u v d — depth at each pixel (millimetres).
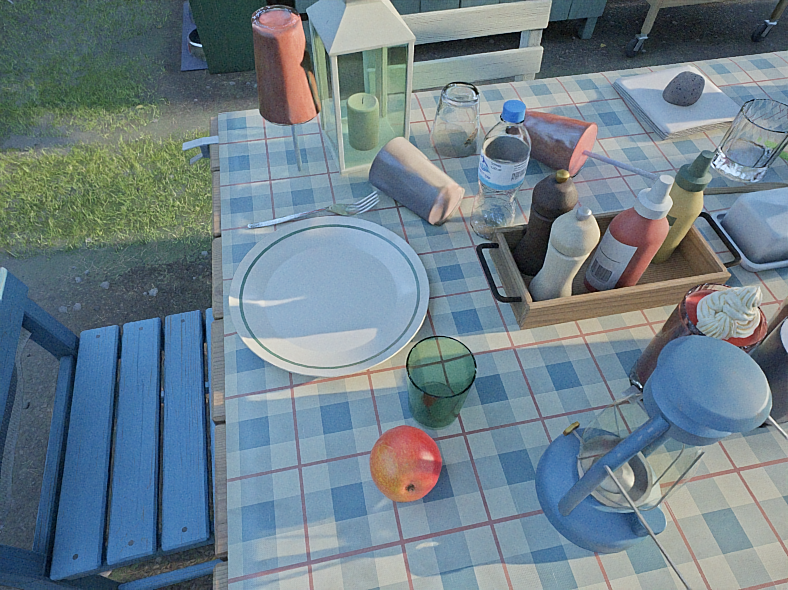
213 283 718
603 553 525
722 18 2659
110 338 998
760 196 743
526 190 833
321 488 559
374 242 745
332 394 623
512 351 661
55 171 1923
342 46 682
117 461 864
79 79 2258
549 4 1185
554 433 600
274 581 507
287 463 574
